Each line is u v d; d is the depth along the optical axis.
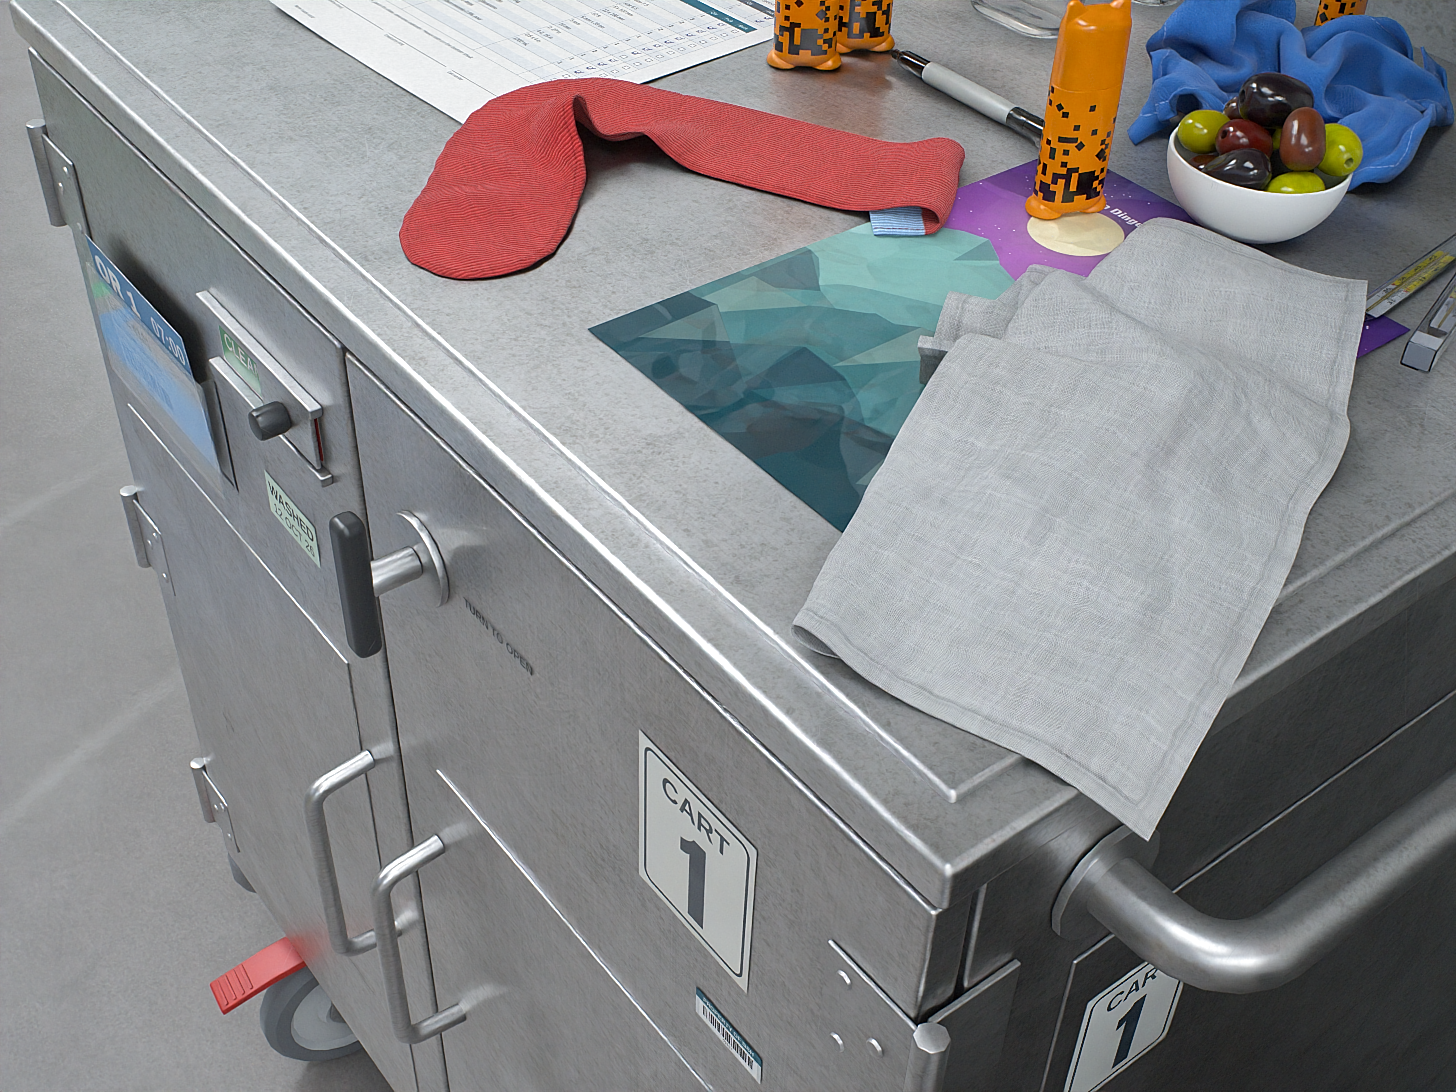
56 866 1.768
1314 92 0.880
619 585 0.633
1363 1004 0.962
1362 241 0.819
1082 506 0.634
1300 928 0.585
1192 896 0.682
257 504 0.993
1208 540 0.632
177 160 0.862
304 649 1.026
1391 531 0.654
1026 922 0.595
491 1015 1.004
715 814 0.648
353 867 1.137
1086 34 0.764
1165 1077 0.795
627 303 0.759
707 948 0.705
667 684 0.639
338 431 0.829
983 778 0.550
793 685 0.585
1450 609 0.698
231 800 1.383
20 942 1.695
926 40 0.983
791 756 0.576
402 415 0.752
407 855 0.948
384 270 0.775
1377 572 0.638
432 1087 1.206
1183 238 0.791
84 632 2.037
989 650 0.590
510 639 0.751
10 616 2.054
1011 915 0.584
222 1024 1.629
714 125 0.886
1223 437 0.658
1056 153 0.801
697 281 0.775
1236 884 0.708
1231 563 0.626
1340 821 0.751
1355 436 0.697
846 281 0.777
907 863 0.540
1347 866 0.606
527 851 0.842
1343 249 0.813
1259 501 0.657
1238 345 0.735
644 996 0.788
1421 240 0.822
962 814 0.542
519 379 0.712
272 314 0.842
